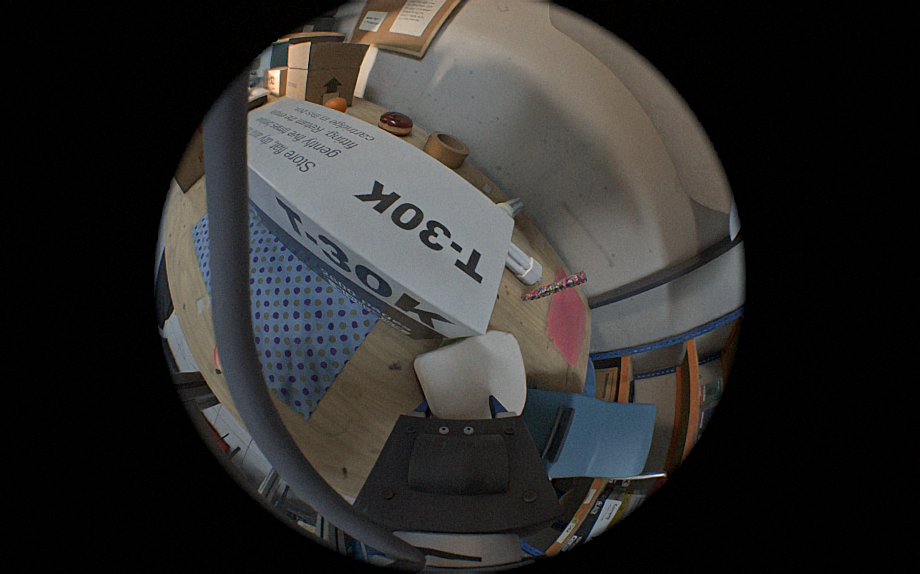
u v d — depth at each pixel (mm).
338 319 151
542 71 141
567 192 339
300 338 123
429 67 215
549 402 162
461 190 114
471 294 85
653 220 216
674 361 326
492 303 90
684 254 172
